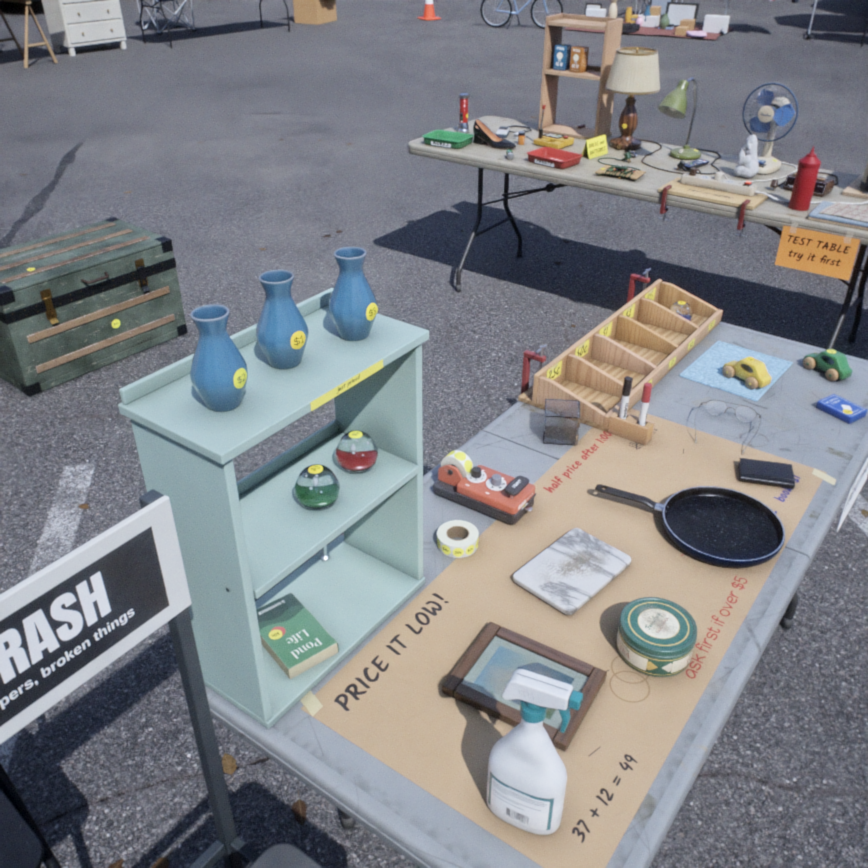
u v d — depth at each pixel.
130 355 3.885
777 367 2.253
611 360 2.240
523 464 1.882
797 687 2.290
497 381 3.694
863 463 1.935
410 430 1.377
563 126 4.434
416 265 4.817
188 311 4.294
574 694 1.016
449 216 5.526
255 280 4.631
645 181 3.671
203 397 1.069
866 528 2.855
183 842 1.919
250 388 1.136
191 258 4.900
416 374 1.312
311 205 5.711
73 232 3.898
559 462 1.888
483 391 3.621
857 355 3.900
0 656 0.858
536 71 9.775
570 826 1.160
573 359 2.134
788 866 1.875
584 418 2.014
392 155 6.762
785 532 1.685
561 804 1.122
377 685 1.362
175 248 5.034
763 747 2.131
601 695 1.346
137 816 1.972
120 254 3.670
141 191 5.960
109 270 3.651
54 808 1.990
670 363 2.218
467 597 1.530
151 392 1.127
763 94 3.676
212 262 4.849
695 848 1.909
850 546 2.777
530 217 5.511
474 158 4.009
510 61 10.321
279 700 1.319
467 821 1.166
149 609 1.009
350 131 7.412
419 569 1.532
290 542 1.238
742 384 2.176
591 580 1.545
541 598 1.518
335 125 7.594
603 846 1.136
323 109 8.128
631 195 3.621
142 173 6.328
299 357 1.177
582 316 4.250
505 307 4.340
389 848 1.907
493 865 1.114
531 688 1.026
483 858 1.122
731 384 2.176
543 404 2.070
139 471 3.126
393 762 1.243
